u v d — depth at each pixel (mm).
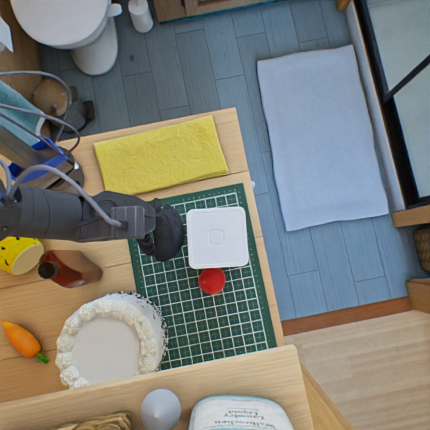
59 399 481
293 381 482
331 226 1797
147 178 900
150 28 1896
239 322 872
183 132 912
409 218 1642
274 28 1899
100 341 751
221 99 1864
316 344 1747
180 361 864
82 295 884
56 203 468
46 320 879
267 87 1845
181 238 791
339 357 1740
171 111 1860
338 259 1781
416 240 1772
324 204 1794
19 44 1680
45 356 871
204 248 754
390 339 1746
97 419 462
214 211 760
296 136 1830
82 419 479
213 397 470
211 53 1888
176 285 882
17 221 430
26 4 1431
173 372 485
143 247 700
